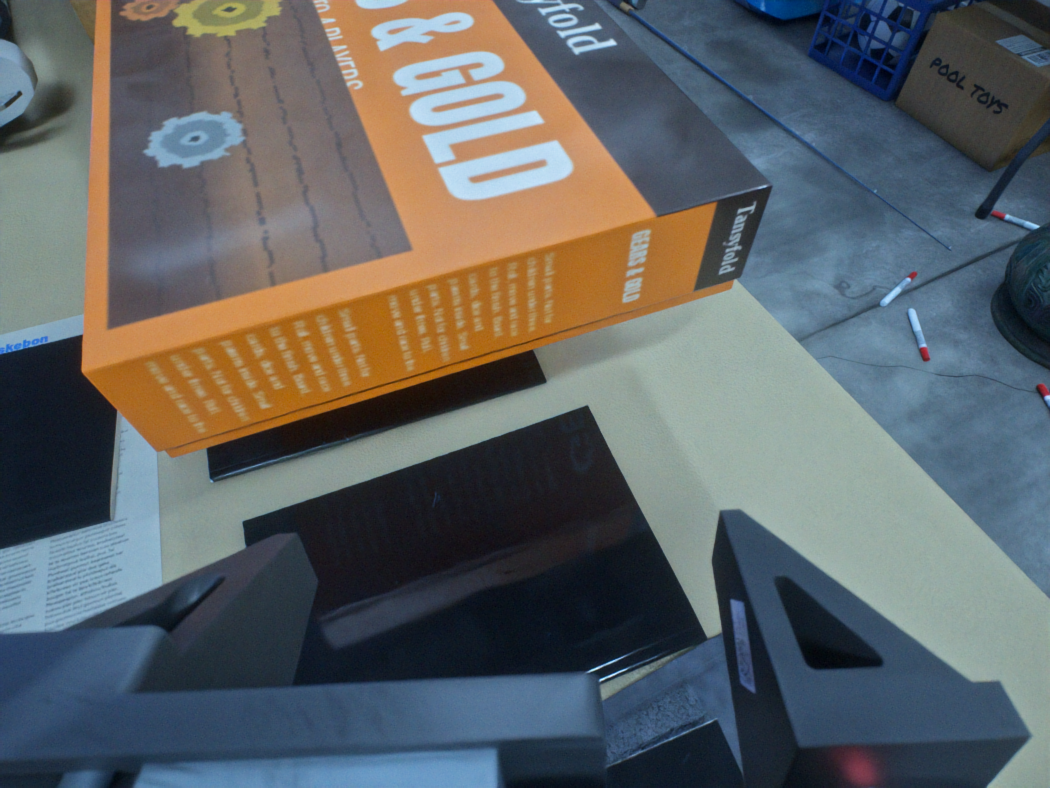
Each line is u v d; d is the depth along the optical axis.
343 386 0.266
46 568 0.354
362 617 0.331
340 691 0.076
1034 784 0.289
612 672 0.316
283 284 0.236
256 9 0.364
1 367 0.429
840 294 1.478
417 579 0.343
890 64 2.002
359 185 0.269
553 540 0.354
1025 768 0.293
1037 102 1.575
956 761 0.094
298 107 0.305
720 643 0.324
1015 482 1.194
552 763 0.074
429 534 0.357
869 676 0.098
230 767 0.072
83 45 0.698
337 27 0.350
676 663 0.318
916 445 1.243
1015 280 1.329
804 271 1.523
